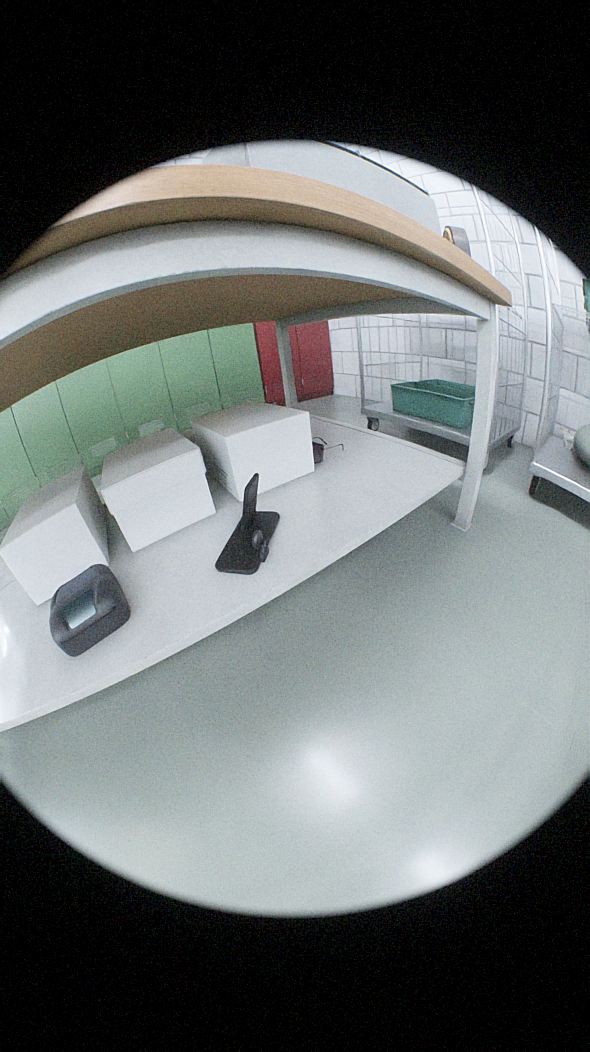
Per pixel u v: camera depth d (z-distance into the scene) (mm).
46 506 483
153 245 125
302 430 705
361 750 387
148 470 528
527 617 518
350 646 573
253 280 385
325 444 953
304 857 228
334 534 554
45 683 307
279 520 615
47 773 284
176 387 1832
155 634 402
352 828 266
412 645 546
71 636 342
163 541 607
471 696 418
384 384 2149
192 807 307
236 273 191
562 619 473
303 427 702
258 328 1940
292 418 672
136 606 453
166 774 359
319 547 529
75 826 198
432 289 303
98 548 526
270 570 495
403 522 893
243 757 397
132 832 235
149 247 125
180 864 198
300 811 305
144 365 1610
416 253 236
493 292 335
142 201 73
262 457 677
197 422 781
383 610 635
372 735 407
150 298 331
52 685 307
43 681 310
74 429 1505
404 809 276
